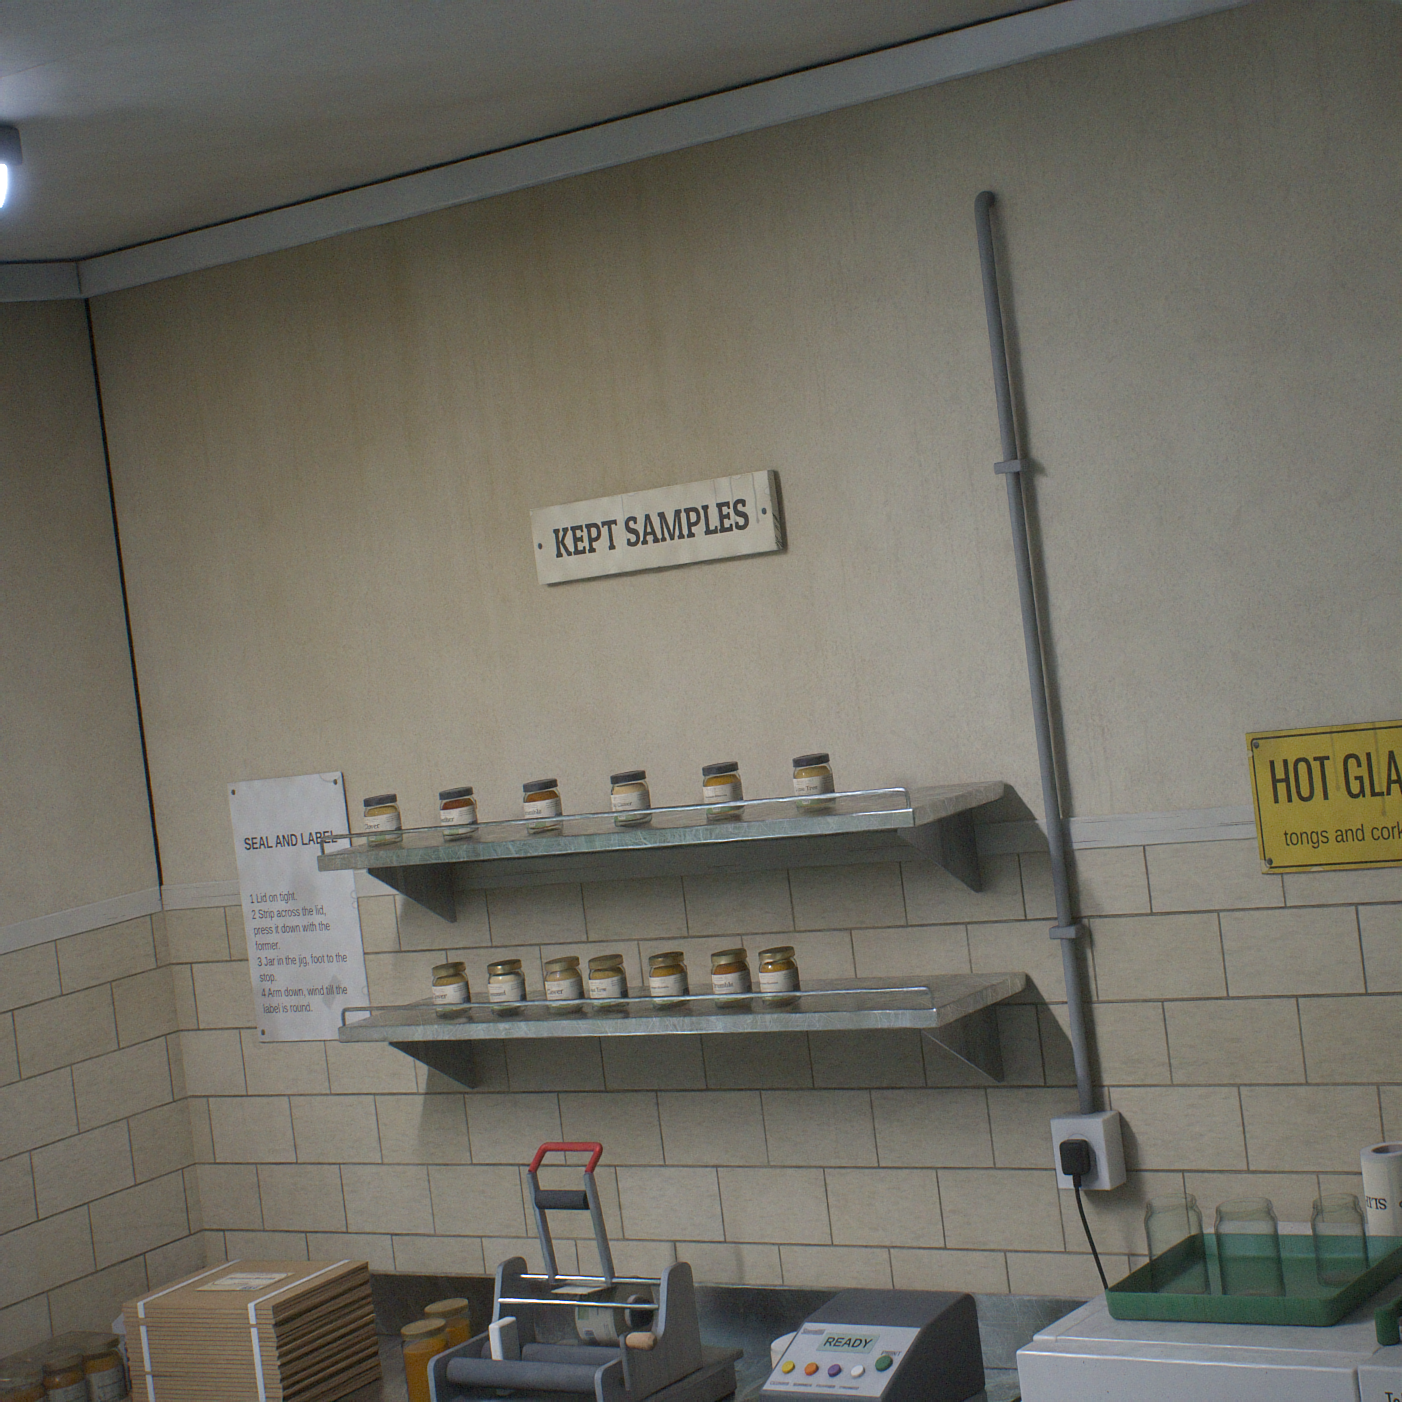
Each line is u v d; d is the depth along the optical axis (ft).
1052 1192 13.227
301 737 15.768
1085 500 12.805
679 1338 13.360
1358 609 12.101
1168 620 12.622
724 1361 13.562
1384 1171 11.790
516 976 14.309
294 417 15.571
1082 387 12.760
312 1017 15.874
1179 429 12.504
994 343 12.882
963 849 13.190
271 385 15.647
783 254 13.621
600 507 14.310
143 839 16.445
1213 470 12.428
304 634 15.681
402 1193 15.623
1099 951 12.963
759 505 13.746
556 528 14.487
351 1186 15.842
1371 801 12.111
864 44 12.904
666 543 14.092
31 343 16.094
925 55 12.887
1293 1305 10.987
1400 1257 11.424
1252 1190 12.630
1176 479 12.535
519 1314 13.995
